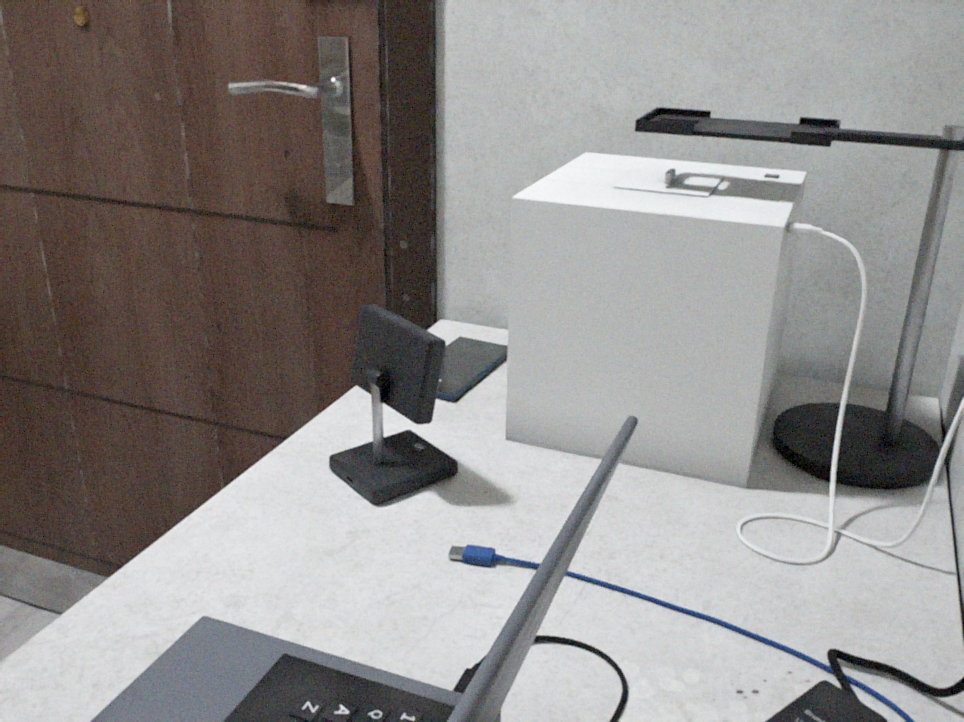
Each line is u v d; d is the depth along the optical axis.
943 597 0.695
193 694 0.568
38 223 1.460
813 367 1.082
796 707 0.551
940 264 0.991
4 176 1.451
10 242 1.498
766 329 0.775
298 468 0.855
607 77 1.051
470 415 0.960
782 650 0.638
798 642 0.646
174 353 1.451
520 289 0.846
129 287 1.437
